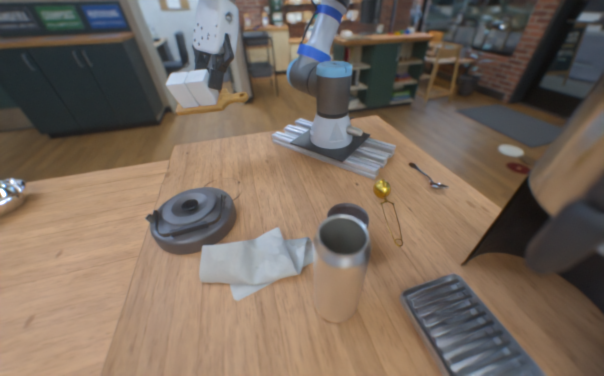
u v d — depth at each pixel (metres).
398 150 0.707
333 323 0.335
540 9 2.873
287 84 4.373
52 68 2.359
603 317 0.336
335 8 0.593
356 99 3.129
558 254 0.169
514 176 2.071
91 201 0.621
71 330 0.378
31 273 0.459
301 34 5.001
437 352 0.305
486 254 0.420
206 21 0.466
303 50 0.631
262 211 0.514
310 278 0.389
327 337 0.322
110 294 0.424
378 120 0.879
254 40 3.305
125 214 0.582
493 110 3.232
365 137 0.699
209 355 0.308
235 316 0.345
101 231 0.540
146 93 2.745
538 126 2.823
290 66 0.672
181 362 0.302
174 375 0.292
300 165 0.652
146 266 0.412
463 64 3.791
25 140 2.760
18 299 0.419
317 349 0.311
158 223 0.435
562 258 0.169
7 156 2.478
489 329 0.315
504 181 2.018
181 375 0.292
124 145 2.626
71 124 2.693
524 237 0.388
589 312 0.341
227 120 3.122
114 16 2.580
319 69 0.558
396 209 0.512
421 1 4.618
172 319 0.343
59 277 0.451
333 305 0.295
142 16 2.683
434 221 0.483
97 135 2.833
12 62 2.249
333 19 0.604
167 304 0.360
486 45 3.383
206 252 0.378
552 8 2.767
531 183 0.255
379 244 0.441
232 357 0.305
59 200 0.627
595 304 0.348
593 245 0.154
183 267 0.409
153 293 0.374
